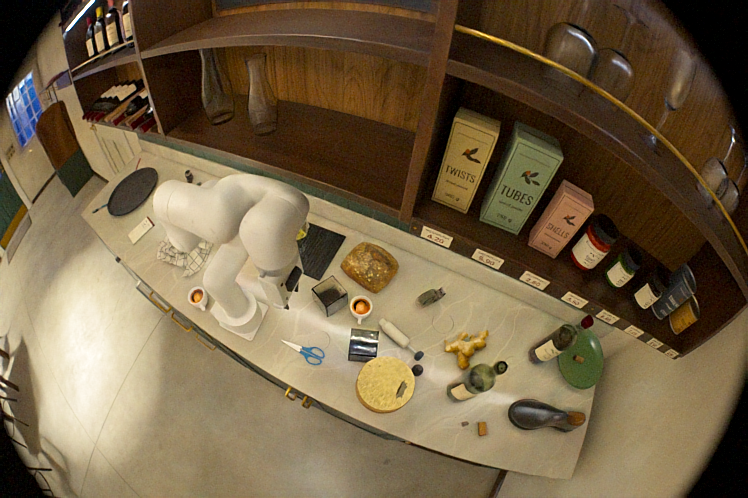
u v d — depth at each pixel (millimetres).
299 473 1349
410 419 768
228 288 700
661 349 422
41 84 1463
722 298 267
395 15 460
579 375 820
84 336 1573
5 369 971
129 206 1141
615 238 411
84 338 1564
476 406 789
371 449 1463
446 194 542
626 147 245
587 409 755
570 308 885
